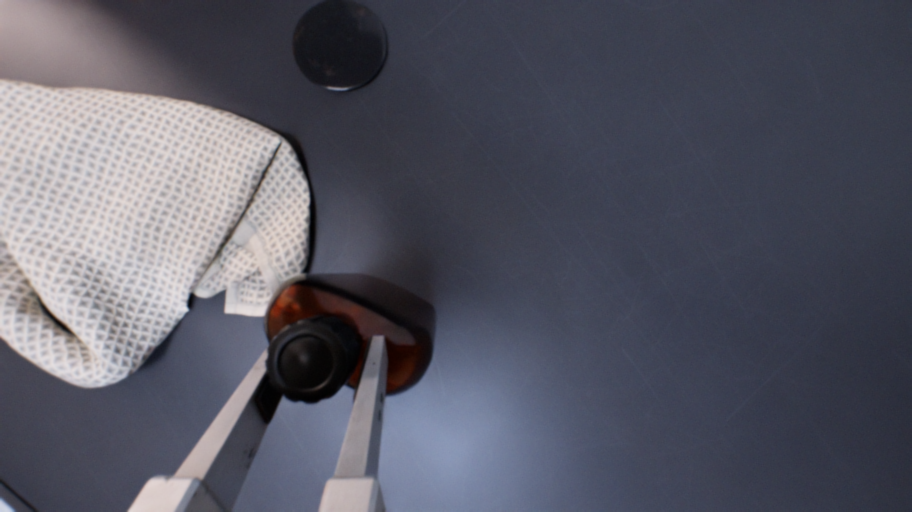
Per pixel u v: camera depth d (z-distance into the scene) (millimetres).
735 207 358
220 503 115
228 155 323
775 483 350
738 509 349
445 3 358
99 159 312
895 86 366
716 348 353
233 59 352
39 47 348
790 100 363
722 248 357
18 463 335
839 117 364
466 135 355
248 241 341
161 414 340
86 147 307
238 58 352
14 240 292
